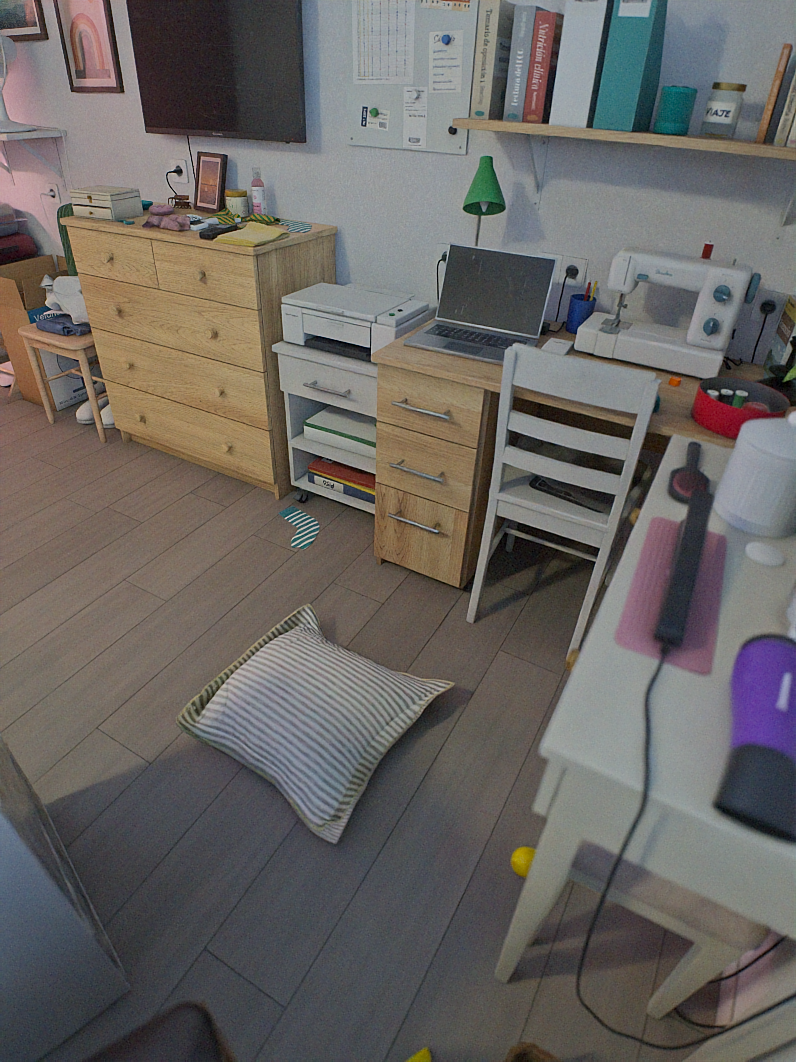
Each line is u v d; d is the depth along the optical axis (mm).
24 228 2946
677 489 1051
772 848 565
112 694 1599
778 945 953
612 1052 1020
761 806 546
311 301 1872
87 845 1278
